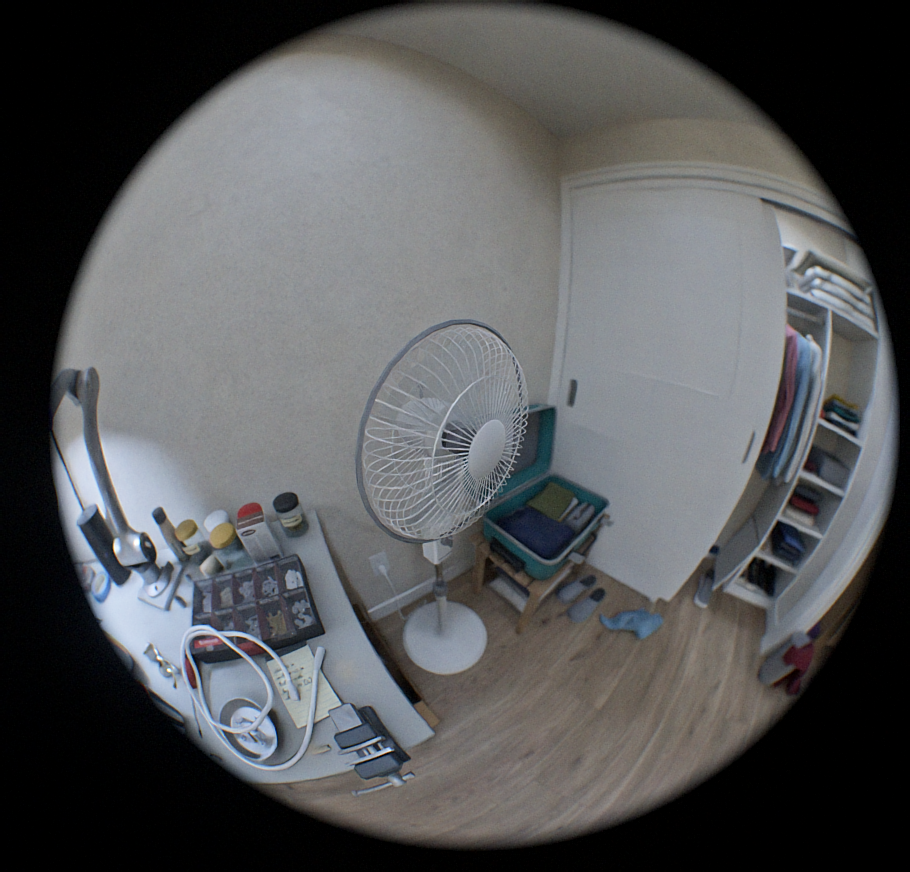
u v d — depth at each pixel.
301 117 0.181
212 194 0.165
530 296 0.929
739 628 0.504
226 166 0.145
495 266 0.766
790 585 0.385
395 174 0.434
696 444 0.734
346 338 0.539
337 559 0.681
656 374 0.824
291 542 0.447
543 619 0.920
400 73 0.210
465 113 0.423
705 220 0.459
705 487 0.712
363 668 0.235
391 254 0.533
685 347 0.706
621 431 0.992
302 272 0.410
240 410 0.405
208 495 0.368
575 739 0.343
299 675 0.183
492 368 0.907
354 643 0.273
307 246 0.392
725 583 0.812
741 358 0.535
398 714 0.174
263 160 0.204
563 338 1.102
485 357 0.867
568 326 1.087
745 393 0.546
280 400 0.470
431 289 0.646
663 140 0.371
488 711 0.509
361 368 0.590
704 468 0.713
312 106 0.173
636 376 0.893
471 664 0.704
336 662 0.231
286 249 0.363
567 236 0.925
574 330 1.068
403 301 0.605
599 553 1.159
